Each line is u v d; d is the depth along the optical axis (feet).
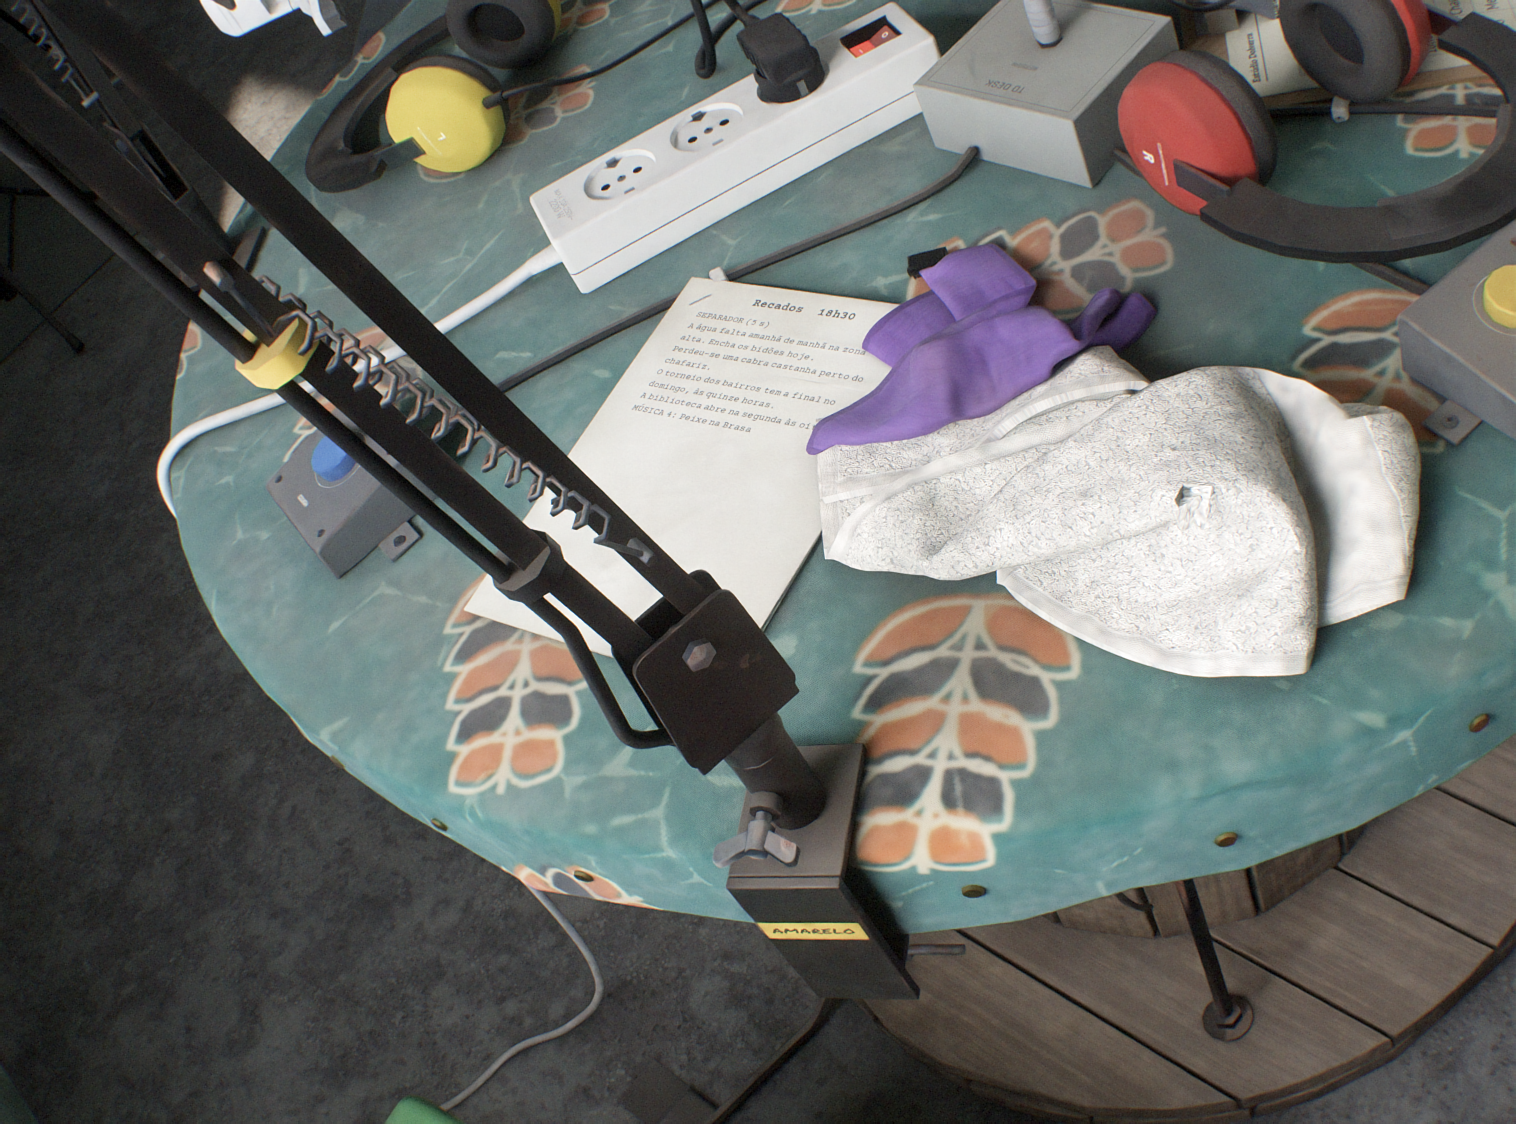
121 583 7.000
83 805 6.171
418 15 3.800
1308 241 2.047
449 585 2.448
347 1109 4.845
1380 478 1.854
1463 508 1.890
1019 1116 4.110
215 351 3.142
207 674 6.386
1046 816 1.844
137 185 1.114
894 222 2.616
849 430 2.247
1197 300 2.267
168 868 5.781
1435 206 2.017
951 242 2.534
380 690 2.360
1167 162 2.233
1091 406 2.096
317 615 2.515
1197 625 1.892
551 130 3.194
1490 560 1.831
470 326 2.858
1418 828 4.034
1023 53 2.555
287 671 2.460
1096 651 1.959
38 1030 5.501
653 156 2.751
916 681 2.029
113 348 8.382
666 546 2.315
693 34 3.240
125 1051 5.298
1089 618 1.975
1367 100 2.338
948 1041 4.153
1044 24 2.504
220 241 3.283
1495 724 1.853
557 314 2.785
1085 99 2.422
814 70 2.695
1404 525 1.838
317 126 3.607
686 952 4.797
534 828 2.110
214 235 3.268
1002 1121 4.118
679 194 2.713
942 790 1.914
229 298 1.203
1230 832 1.862
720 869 1.999
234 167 1.154
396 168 3.331
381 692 2.357
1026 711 1.941
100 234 1.124
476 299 2.812
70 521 7.480
